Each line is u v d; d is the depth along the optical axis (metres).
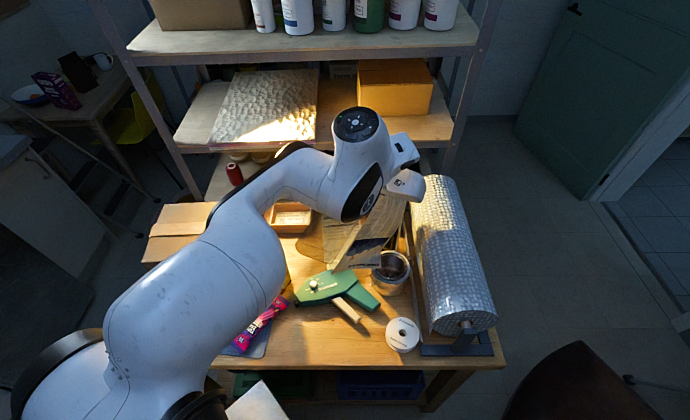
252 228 0.360
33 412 0.280
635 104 1.922
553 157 2.569
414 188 0.646
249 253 0.332
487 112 3.031
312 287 1.014
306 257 1.140
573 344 1.302
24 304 1.594
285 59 0.893
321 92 1.317
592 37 2.089
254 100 1.240
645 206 2.367
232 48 0.886
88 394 0.279
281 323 0.989
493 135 2.970
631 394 1.161
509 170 2.662
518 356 1.732
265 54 0.884
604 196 2.354
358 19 0.899
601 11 2.008
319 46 0.873
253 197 0.448
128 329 0.259
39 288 1.668
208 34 0.957
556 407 1.130
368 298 0.996
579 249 2.149
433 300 0.860
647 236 2.198
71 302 1.853
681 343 1.753
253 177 0.482
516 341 1.782
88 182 2.753
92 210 2.115
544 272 2.048
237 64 2.607
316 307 1.018
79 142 2.700
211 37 0.941
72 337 0.323
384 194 0.763
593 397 1.144
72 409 0.272
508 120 3.086
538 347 1.758
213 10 0.932
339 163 0.491
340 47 0.868
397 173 0.622
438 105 1.226
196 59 0.895
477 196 2.488
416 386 1.274
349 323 0.982
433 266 0.902
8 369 1.523
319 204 0.519
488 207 2.413
